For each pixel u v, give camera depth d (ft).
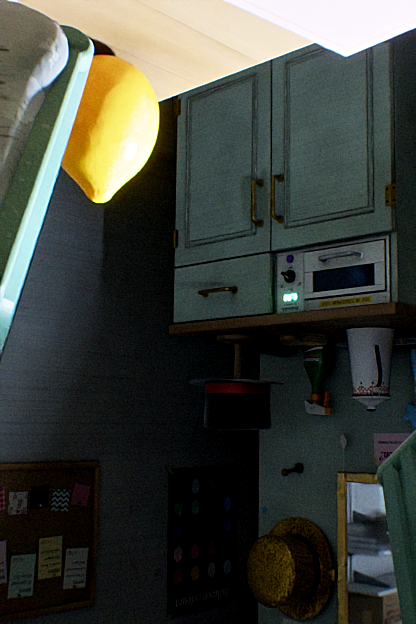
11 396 9.261
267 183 7.086
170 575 10.829
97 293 10.290
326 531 7.816
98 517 10.033
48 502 9.480
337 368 7.918
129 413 10.526
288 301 6.855
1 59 0.189
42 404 9.559
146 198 11.037
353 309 6.306
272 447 8.372
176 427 11.121
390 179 6.229
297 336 6.893
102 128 1.279
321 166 6.688
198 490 11.330
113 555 10.158
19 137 0.178
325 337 7.490
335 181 6.574
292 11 1.074
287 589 7.480
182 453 11.167
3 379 9.202
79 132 1.286
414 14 1.078
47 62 0.196
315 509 7.929
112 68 1.294
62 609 9.481
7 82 0.186
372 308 6.189
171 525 10.908
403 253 6.260
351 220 6.438
